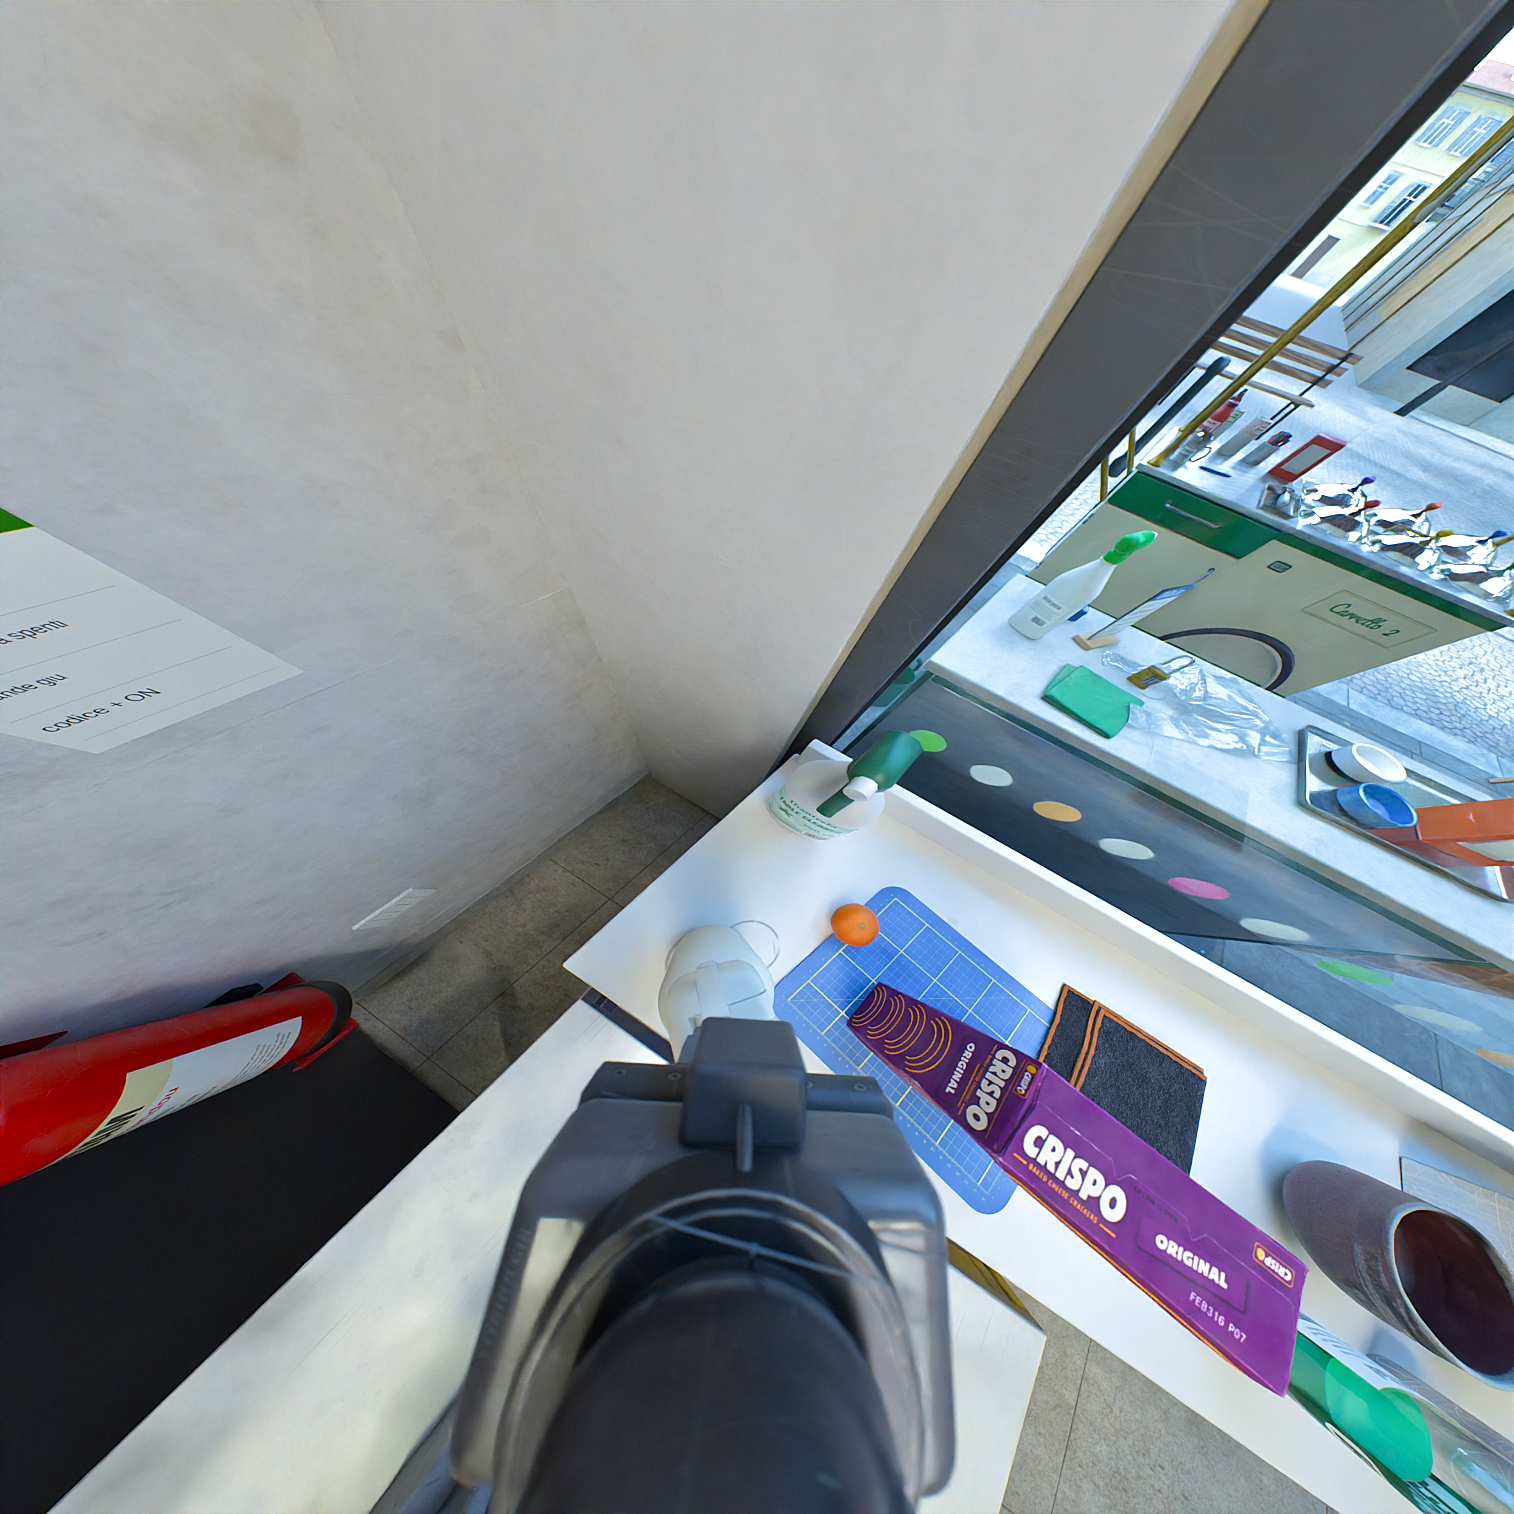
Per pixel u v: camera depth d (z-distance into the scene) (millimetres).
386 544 333
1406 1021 1440
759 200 150
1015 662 731
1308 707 2337
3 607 224
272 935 586
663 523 321
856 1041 375
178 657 291
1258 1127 399
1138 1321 315
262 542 280
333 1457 249
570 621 553
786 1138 94
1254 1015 425
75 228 170
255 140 183
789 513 253
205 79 167
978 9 103
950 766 930
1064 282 132
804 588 299
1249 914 805
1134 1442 846
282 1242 552
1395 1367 320
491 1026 1006
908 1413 64
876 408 184
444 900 919
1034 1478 801
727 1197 73
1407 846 657
